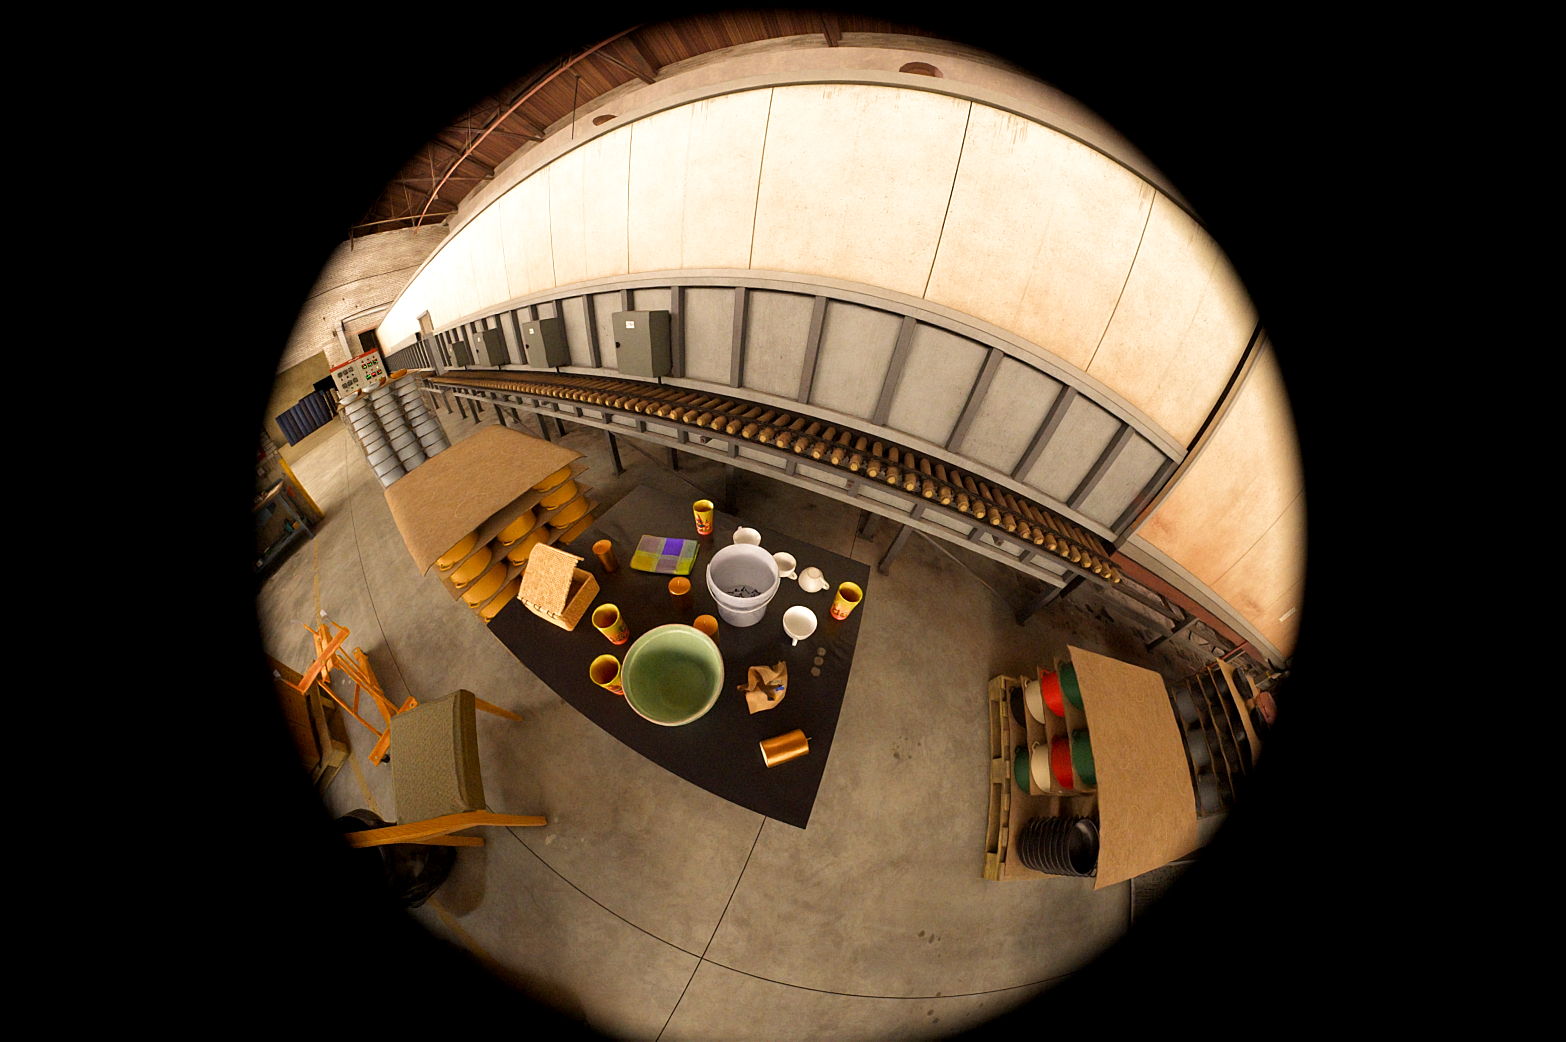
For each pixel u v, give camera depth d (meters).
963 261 0.803
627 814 0.855
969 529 1.689
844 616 0.900
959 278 0.860
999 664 1.617
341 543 1.192
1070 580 1.488
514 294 1.562
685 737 0.601
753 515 2.408
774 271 1.103
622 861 0.699
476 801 0.463
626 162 0.776
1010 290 0.793
